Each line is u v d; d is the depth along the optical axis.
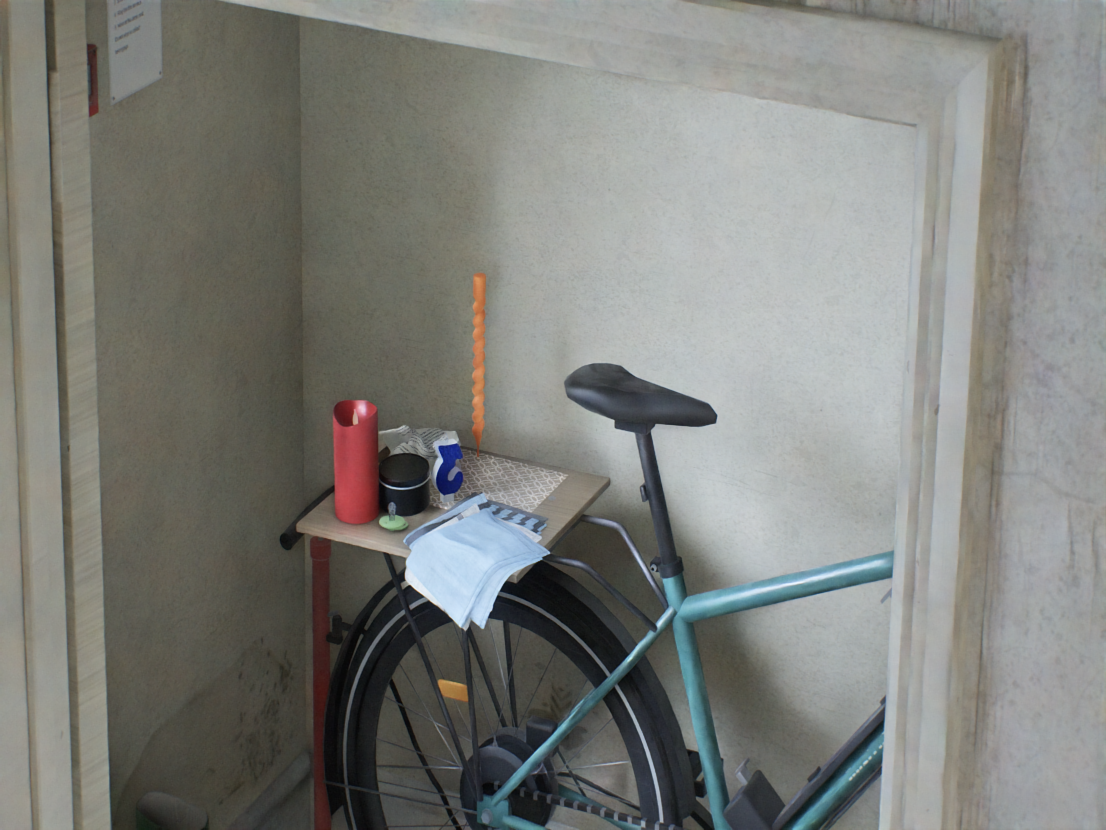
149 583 4.878
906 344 2.136
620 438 5.027
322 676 5.252
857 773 4.591
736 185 4.805
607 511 5.076
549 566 4.790
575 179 4.937
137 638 4.865
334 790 5.100
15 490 2.675
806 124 4.721
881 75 2.075
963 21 2.053
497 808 4.860
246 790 5.302
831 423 4.839
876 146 4.677
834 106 2.100
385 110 5.069
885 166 4.679
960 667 2.172
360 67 5.069
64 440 2.750
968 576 2.157
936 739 2.184
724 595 4.629
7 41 2.553
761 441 4.906
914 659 2.181
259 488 5.193
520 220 5.005
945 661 2.164
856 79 2.083
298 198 5.183
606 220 4.930
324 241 5.195
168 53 4.707
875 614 4.894
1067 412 2.093
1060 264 2.067
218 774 5.194
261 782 5.353
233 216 4.975
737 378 4.896
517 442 5.123
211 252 4.922
